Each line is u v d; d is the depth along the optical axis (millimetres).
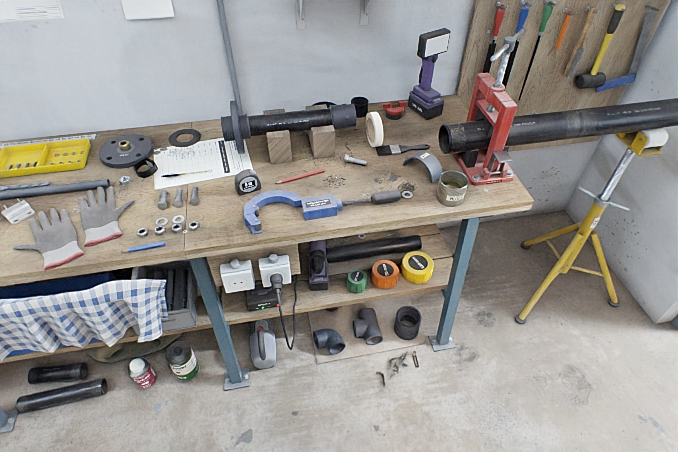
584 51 1765
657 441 1660
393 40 1614
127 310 1222
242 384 1800
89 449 1635
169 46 1477
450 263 1824
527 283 2162
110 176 1382
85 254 1162
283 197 1278
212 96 1630
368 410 1735
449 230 2408
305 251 1867
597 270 2220
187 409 1736
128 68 1501
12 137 1592
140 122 1646
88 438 1661
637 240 2040
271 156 1405
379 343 1931
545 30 1667
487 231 2403
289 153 1410
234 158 1447
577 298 2103
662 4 1687
